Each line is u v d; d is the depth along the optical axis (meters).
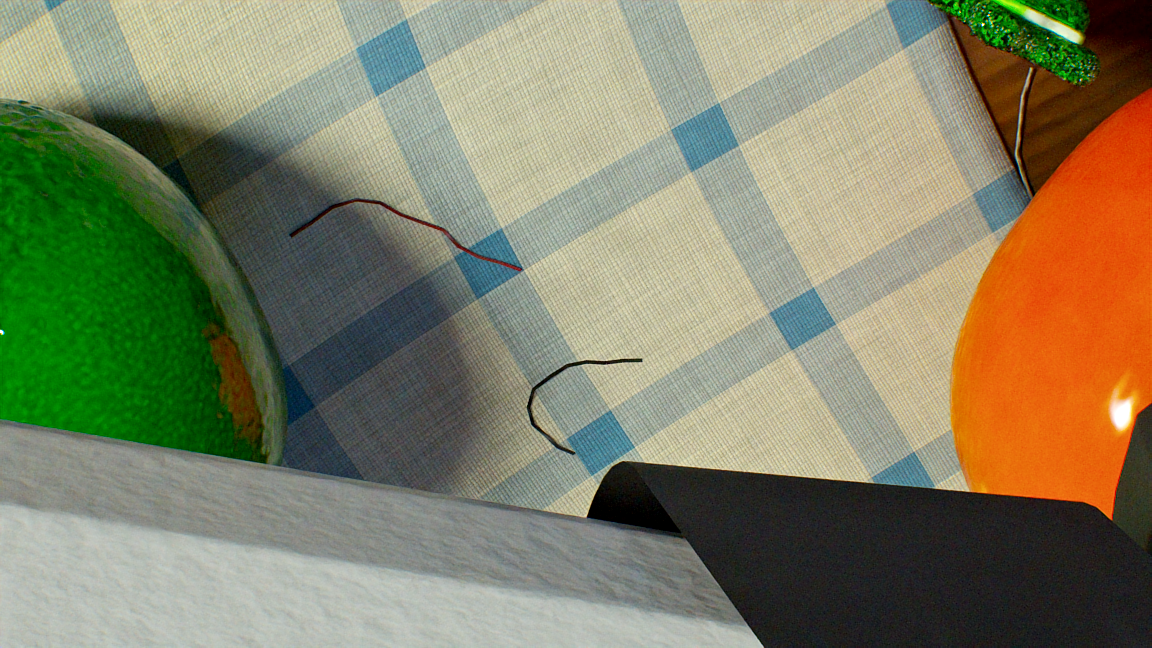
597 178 0.385
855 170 0.396
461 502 0.074
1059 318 0.374
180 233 0.332
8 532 0.068
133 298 0.323
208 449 0.331
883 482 0.418
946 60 0.394
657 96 0.383
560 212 0.386
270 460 0.342
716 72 0.385
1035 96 0.402
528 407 0.396
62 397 0.318
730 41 0.383
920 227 0.403
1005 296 0.383
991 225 0.406
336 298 0.381
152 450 0.073
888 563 0.072
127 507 0.070
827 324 0.405
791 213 0.396
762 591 0.068
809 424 0.411
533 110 0.379
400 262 0.382
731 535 0.072
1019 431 0.376
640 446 0.404
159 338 0.324
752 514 0.074
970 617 0.069
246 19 0.362
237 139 0.368
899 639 0.067
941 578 0.071
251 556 0.069
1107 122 0.388
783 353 0.405
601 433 0.401
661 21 0.379
